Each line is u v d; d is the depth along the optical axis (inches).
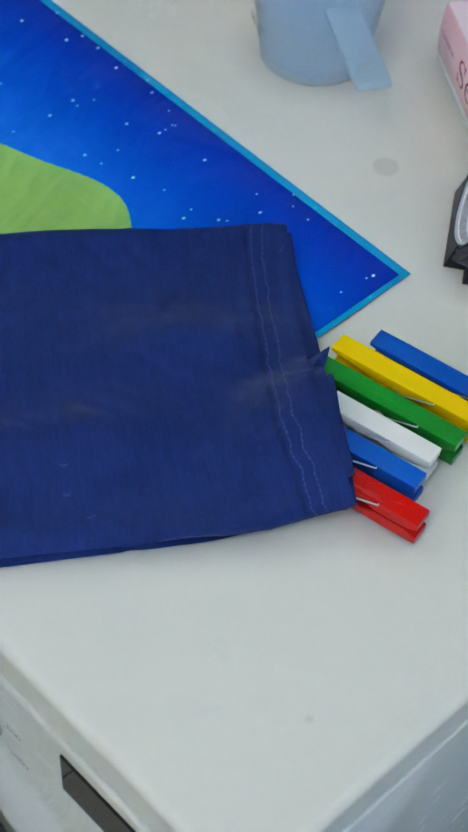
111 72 32.33
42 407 26.59
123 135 31.25
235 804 23.08
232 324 27.90
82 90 31.95
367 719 24.05
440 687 24.47
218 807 23.03
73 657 24.32
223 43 33.21
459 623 25.18
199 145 31.24
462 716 24.95
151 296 28.26
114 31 33.19
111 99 31.85
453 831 31.12
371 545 25.95
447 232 30.37
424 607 25.31
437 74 33.11
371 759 23.66
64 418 26.29
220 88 32.36
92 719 23.72
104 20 33.37
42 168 30.54
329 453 25.58
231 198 30.42
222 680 24.27
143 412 26.49
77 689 24.00
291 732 23.83
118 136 31.22
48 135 31.09
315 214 30.33
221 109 31.98
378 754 23.72
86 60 32.50
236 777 23.33
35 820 29.74
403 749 23.84
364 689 24.36
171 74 32.51
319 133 31.77
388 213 30.56
